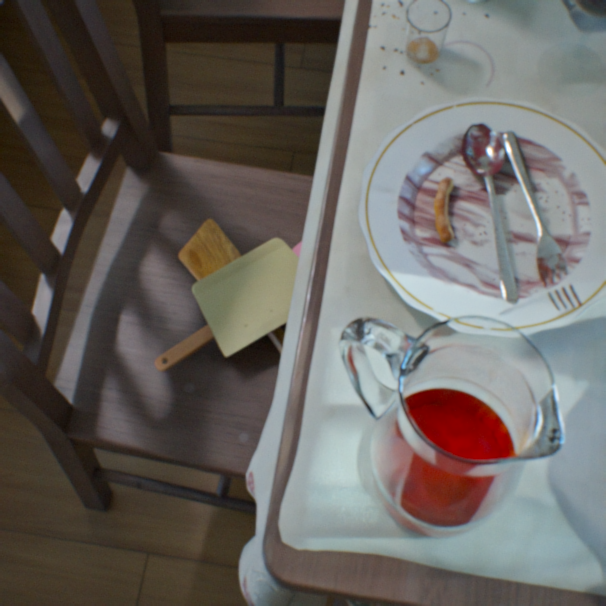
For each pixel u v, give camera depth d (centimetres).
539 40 99.4
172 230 125.6
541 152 92.4
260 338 119.3
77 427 114.8
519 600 77.1
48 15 197.7
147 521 155.7
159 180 128.7
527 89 97.1
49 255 108.9
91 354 118.6
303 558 78.5
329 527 78.7
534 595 77.3
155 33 144.0
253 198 127.5
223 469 112.7
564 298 85.5
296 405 83.8
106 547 154.1
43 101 189.1
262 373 117.5
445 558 78.0
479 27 99.8
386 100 96.1
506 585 77.6
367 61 98.6
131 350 118.8
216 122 187.0
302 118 187.3
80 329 119.9
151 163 128.9
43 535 155.0
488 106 93.6
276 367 117.8
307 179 128.6
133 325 120.1
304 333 86.5
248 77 191.3
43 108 188.4
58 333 169.1
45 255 108.0
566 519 79.3
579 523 79.2
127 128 120.9
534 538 78.5
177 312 120.8
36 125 102.0
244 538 154.5
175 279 122.7
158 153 130.4
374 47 99.1
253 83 190.7
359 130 95.0
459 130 93.0
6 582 152.0
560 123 92.7
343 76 100.2
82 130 112.8
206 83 190.8
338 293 87.6
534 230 89.9
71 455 124.2
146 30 143.4
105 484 149.7
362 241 89.7
